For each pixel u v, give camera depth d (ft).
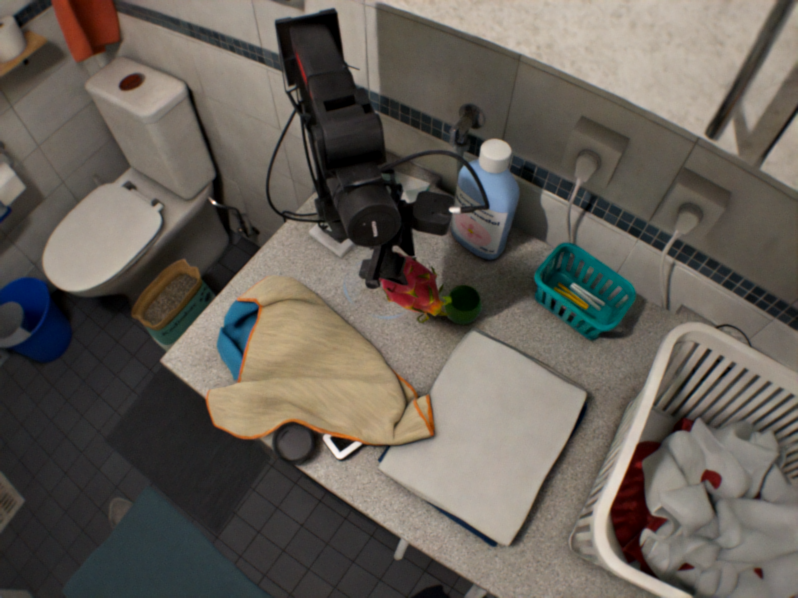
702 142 2.308
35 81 4.868
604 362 3.038
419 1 1.377
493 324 3.154
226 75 4.225
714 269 2.856
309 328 2.915
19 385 5.960
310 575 5.051
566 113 2.682
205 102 4.791
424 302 2.591
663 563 2.319
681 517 2.235
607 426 2.852
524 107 2.817
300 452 2.710
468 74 2.858
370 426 2.759
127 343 6.267
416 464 2.604
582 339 3.109
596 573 2.469
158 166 5.181
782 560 2.199
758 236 2.489
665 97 1.181
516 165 3.209
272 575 5.038
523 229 3.648
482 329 3.138
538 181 3.204
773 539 2.106
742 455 2.395
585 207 3.135
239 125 4.773
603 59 1.205
